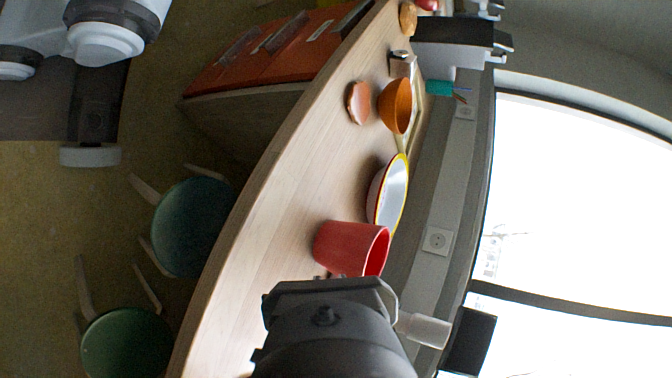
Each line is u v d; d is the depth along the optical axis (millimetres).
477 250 804
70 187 391
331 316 104
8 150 174
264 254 268
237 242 228
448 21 516
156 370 421
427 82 800
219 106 573
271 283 288
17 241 214
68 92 265
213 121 683
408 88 476
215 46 747
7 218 184
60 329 314
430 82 794
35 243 277
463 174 781
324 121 320
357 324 105
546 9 961
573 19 889
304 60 422
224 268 216
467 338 360
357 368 71
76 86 274
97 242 491
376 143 502
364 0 436
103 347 289
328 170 358
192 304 204
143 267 662
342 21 397
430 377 540
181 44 621
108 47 143
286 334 98
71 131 291
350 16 401
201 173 698
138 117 569
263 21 901
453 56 565
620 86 717
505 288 703
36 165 273
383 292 190
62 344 304
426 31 543
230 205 642
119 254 570
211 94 566
